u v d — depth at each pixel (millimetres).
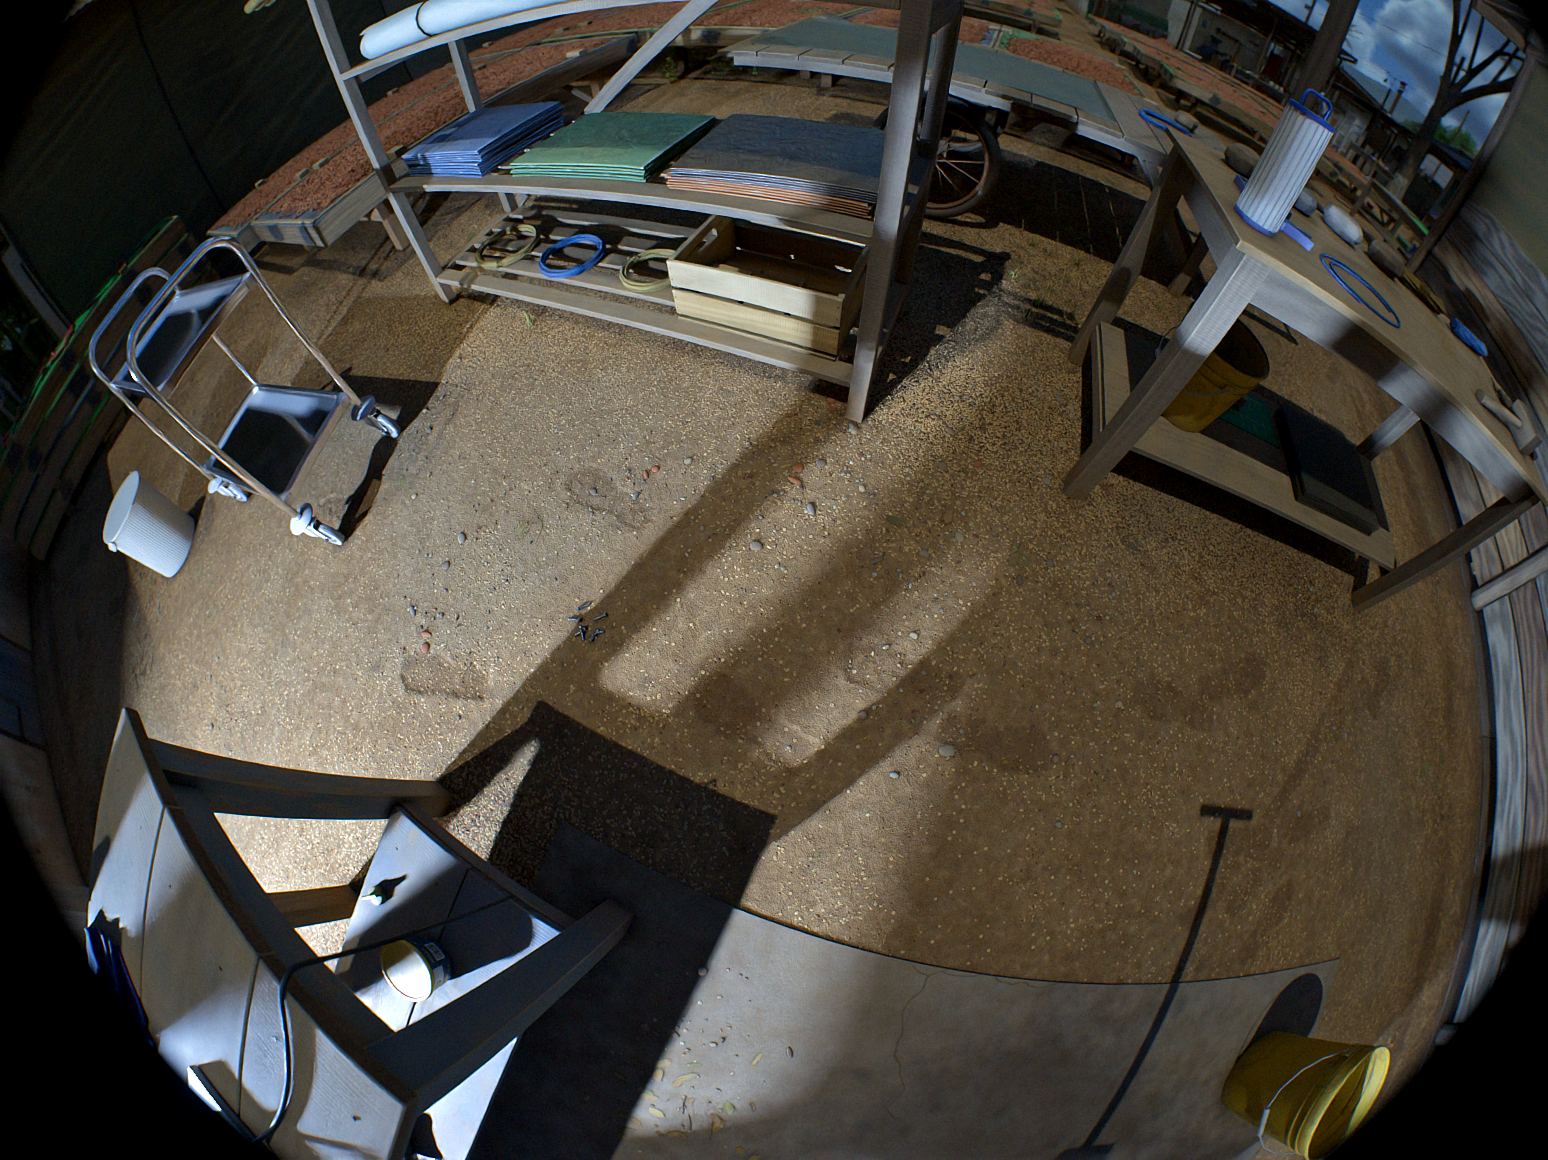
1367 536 911
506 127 1081
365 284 1747
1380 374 533
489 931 514
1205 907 631
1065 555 1120
